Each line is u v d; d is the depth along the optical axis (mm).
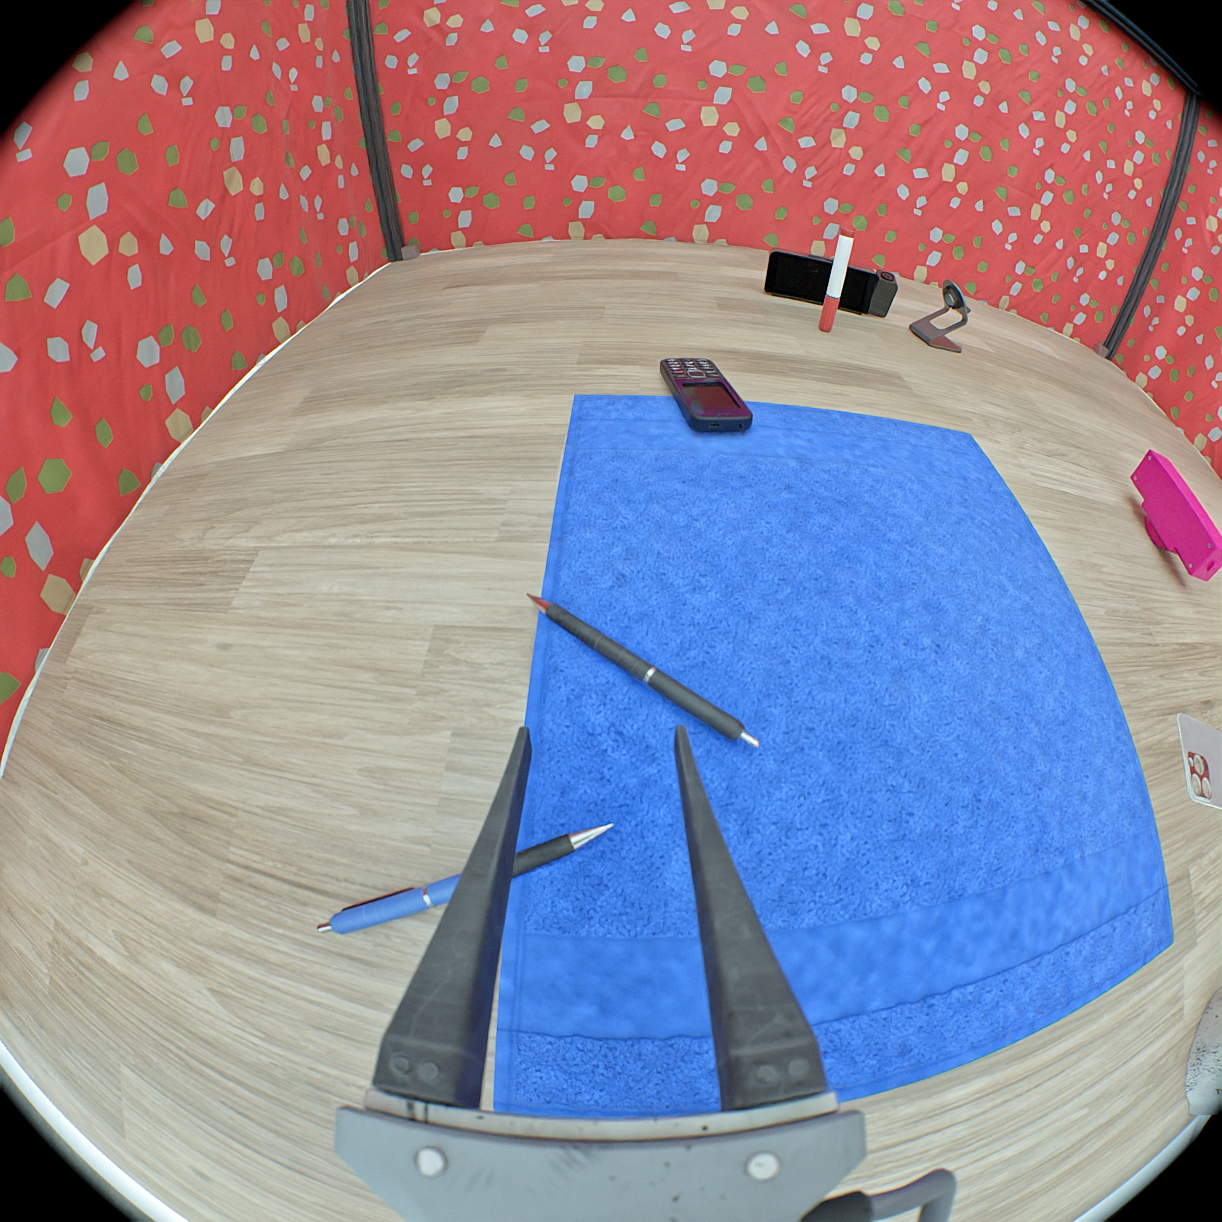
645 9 384
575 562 273
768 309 538
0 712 175
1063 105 309
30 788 163
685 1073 129
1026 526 304
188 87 171
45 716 197
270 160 362
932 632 246
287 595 265
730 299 554
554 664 235
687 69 480
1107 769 187
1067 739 201
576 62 473
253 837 179
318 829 186
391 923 165
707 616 252
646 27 416
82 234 164
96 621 251
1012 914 152
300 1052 123
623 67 486
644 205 719
